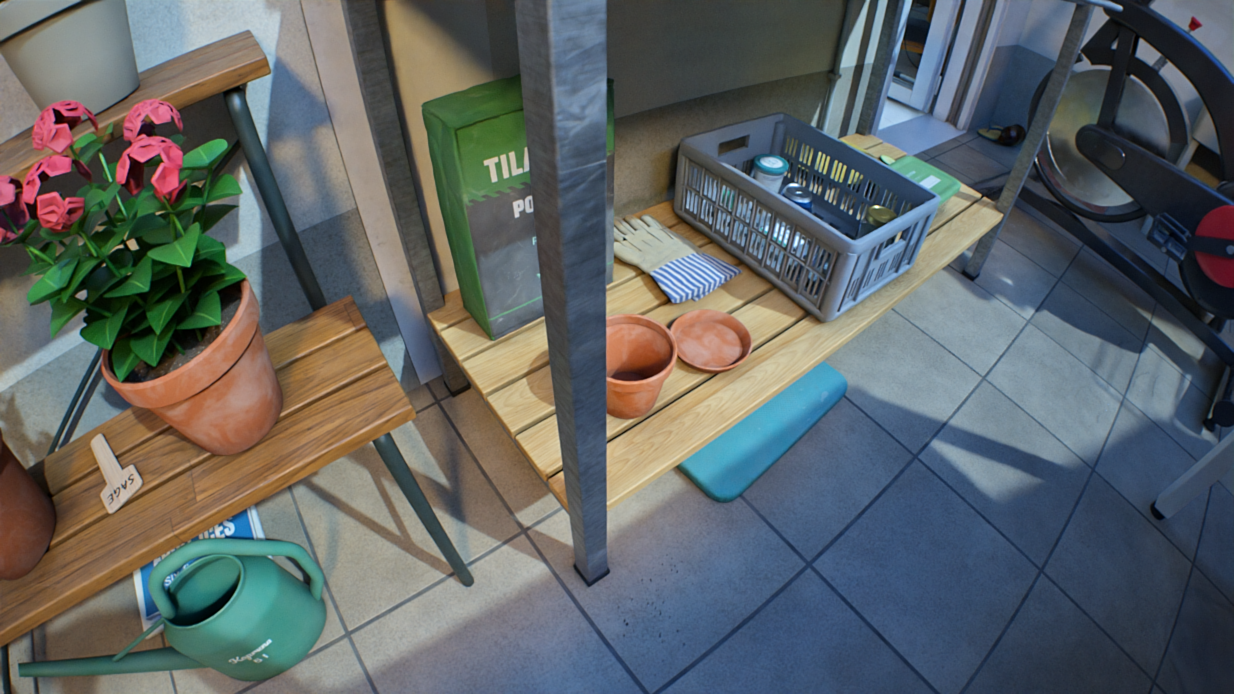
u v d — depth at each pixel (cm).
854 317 88.3
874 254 79.8
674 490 91.4
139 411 46.7
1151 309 127.6
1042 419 100.0
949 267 135.4
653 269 92.7
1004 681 65.5
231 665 59.4
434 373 106.9
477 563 82.1
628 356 77.1
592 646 73.7
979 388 106.2
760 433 95.8
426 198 82.0
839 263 77.5
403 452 95.8
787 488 91.3
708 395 77.0
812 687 68.5
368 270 83.3
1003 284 131.5
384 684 68.2
